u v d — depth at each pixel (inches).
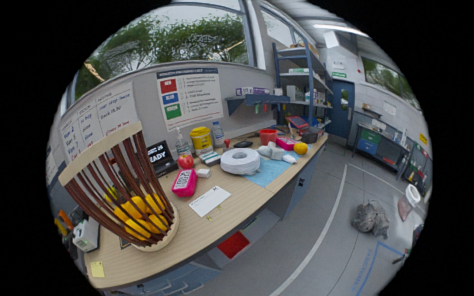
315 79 31.98
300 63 37.85
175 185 15.21
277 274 25.44
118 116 13.15
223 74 24.21
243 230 36.45
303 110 64.84
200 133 22.52
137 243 6.90
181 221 11.92
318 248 30.16
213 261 26.98
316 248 30.41
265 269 27.82
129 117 15.11
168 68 15.01
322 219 40.59
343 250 25.23
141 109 16.42
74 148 6.18
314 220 41.22
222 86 26.10
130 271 4.86
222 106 29.27
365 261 15.17
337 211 41.76
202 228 11.19
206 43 98.27
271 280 23.82
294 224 41.72
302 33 31.99
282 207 36.47
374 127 54.40
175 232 10.50
